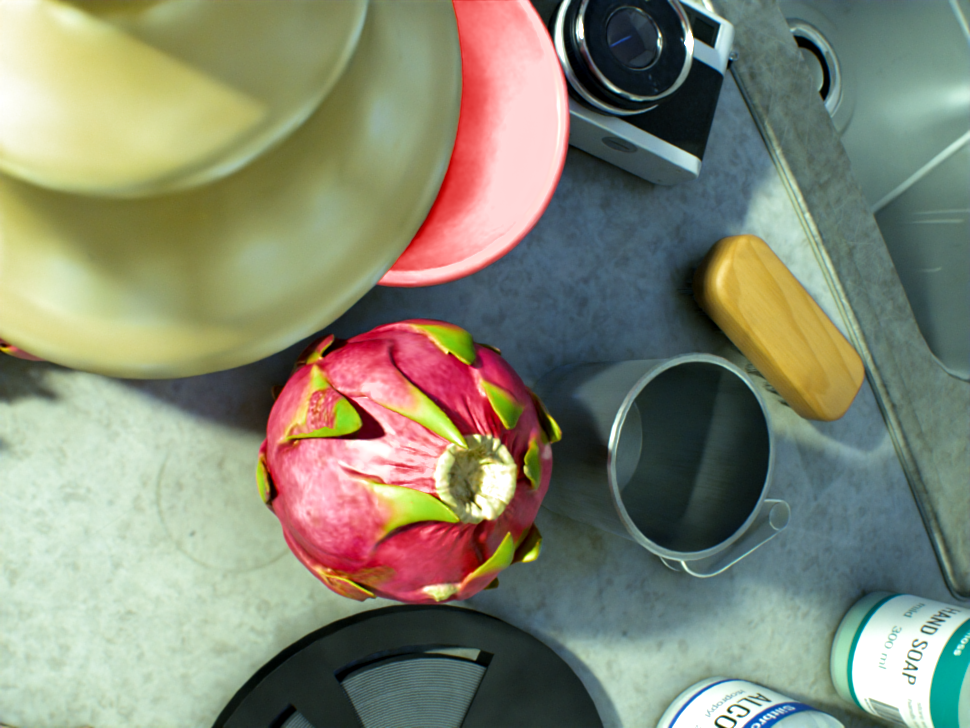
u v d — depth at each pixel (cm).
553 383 39.3
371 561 28.3
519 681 39.7
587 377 37.6
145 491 34.4
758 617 46.4
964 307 61.2
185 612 35.1
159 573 34.7
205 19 7.8
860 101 82.3
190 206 9.4
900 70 84.6
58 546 33.2
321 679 36.2
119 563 34.1
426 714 38.2
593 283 42.0
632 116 38.7
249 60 8.2
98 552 33.8
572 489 36.4
